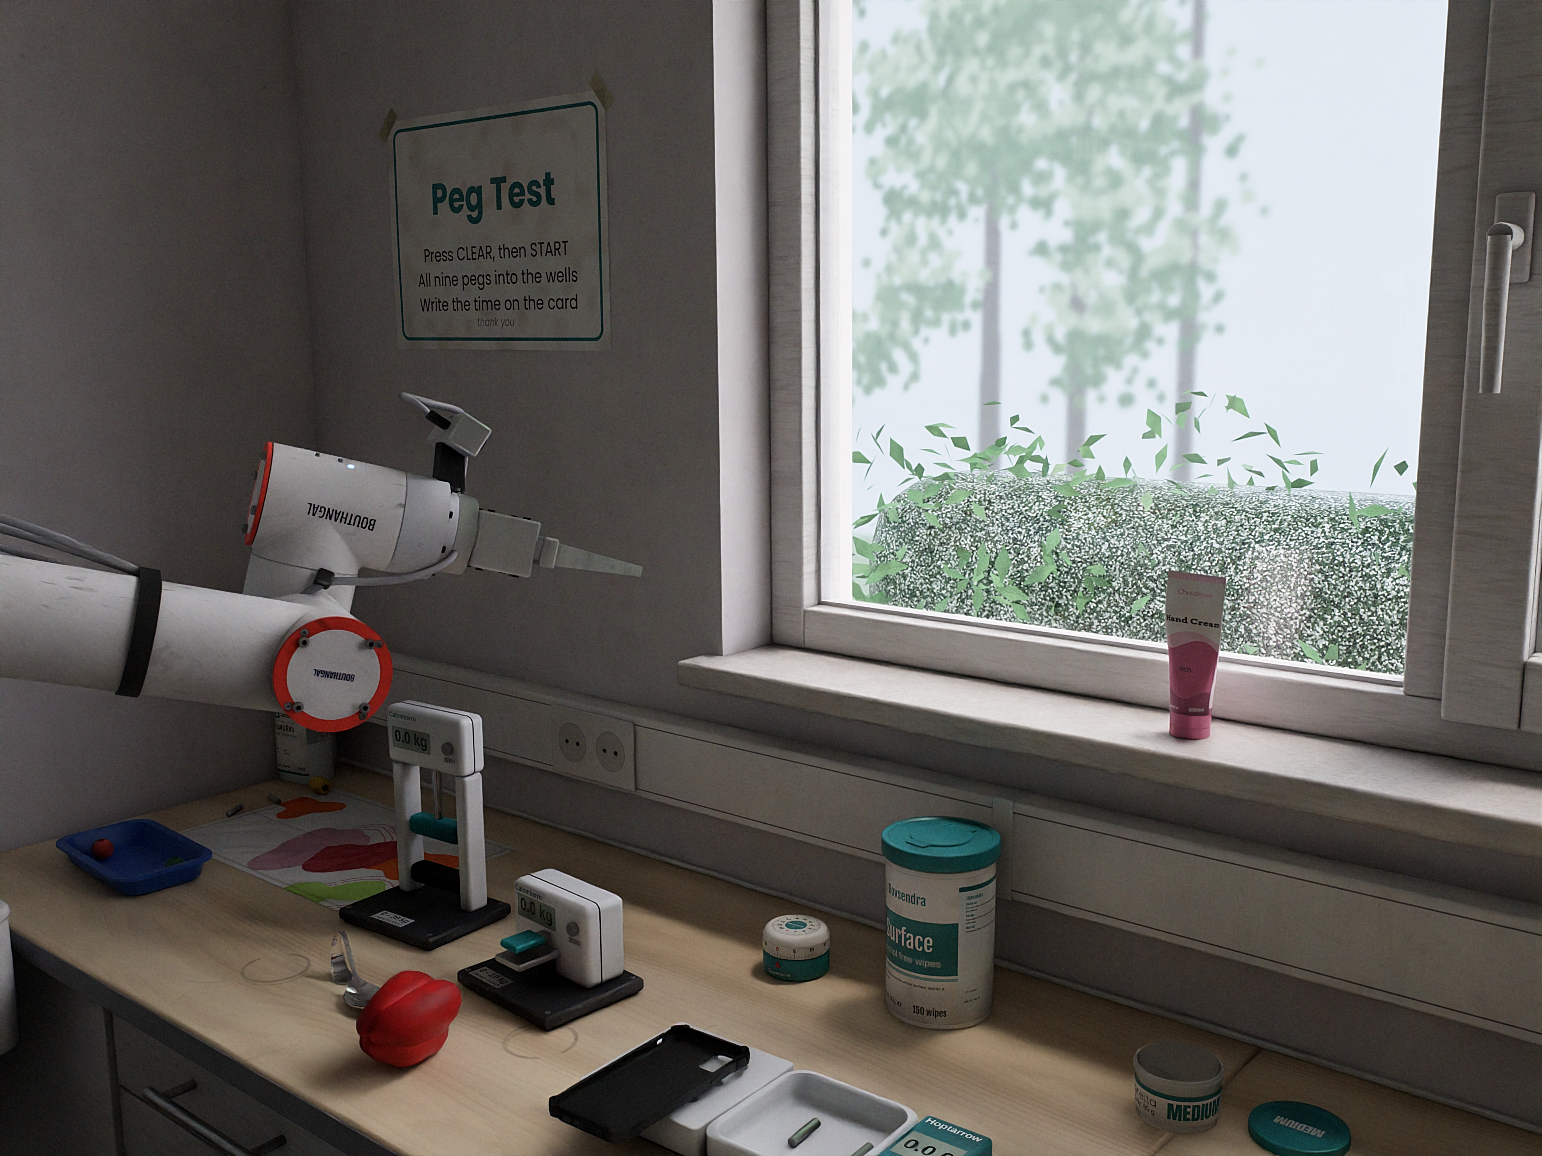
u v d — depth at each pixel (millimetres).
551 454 1822
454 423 1104
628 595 1767
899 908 1344
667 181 1635
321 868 1765
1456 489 1208
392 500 1086
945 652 1582
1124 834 1328
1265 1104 1195
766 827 1614
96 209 1867
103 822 1956
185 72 1939
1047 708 1436
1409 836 1205
